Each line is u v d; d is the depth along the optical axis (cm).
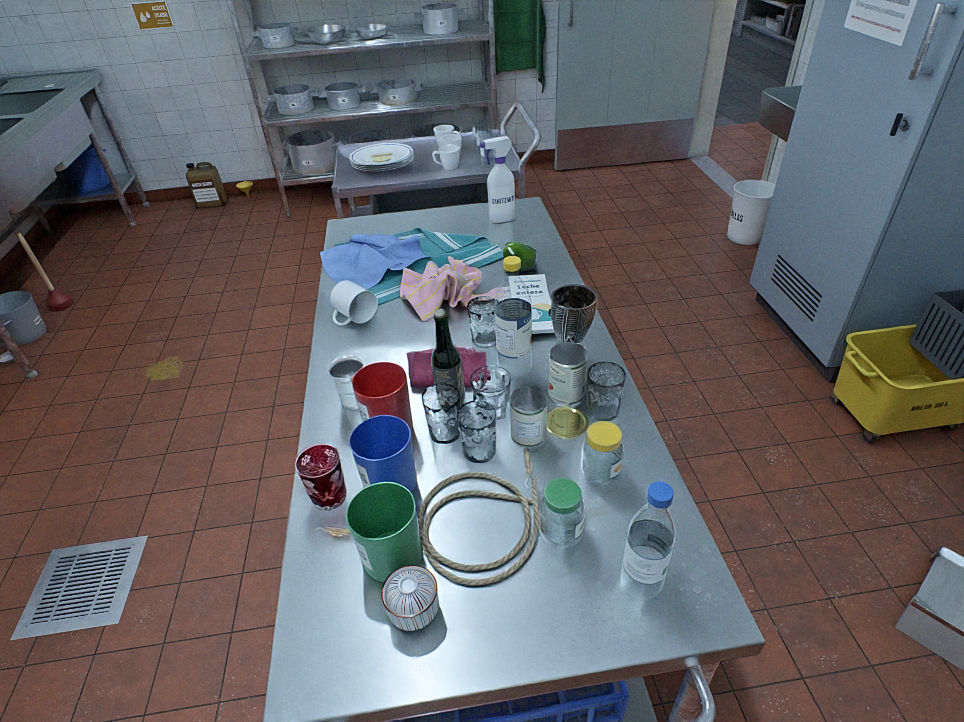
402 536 88.3
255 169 426.9
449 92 390.9
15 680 174.9
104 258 369.7
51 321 318.8
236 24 328.2
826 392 249.7
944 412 216.7
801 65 307.2
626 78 402.1
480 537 100.2
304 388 267.6
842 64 215.2
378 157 236.5
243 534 209.8
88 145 358.7
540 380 129.6
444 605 91.4
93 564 202.9
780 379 257.1
